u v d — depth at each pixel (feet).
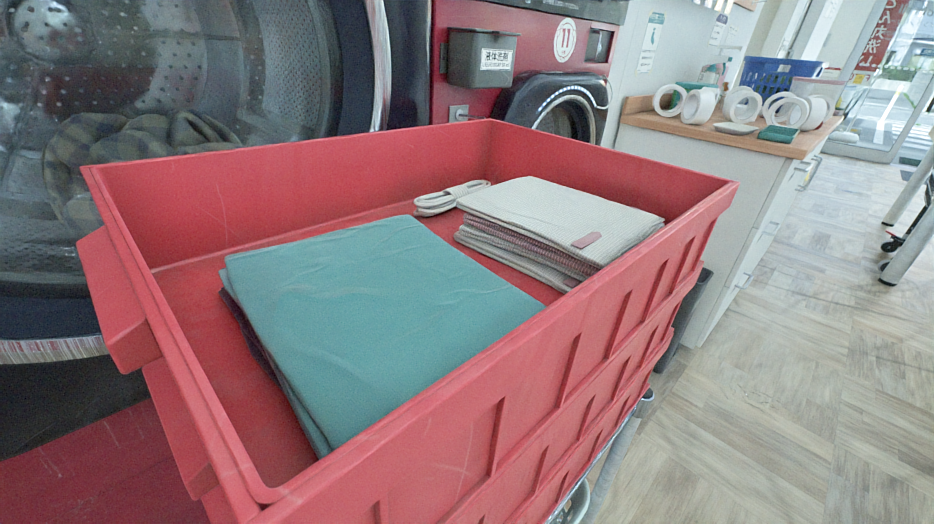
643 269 0.871
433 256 1.179
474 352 0.827
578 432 1.172
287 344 0.806
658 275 1.071
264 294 0.947
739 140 3.765
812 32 11.206
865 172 15.042
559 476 1.155
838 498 3.551
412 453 0.452
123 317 0.570
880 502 3.542
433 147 1.832
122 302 0.596
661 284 1.159
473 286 1.052
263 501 0.345
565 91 3.053
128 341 0.558
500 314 0.954
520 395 0.676
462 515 0.675
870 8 15.457
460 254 1.202
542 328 0.584
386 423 0.421
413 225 1.356
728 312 6.027
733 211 4.020
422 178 1.862
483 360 0.515
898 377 5.024
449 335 0.866
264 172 1.333
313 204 1.512
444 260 1.160
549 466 1.080
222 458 0.375
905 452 4.031
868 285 7.122
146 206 1.135
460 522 0.680
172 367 0.467
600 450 1.575
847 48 16.260
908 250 6.837
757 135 3.926
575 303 0.645
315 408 0.677
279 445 0.745
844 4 15.926
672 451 3.843
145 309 0.554
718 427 4.133
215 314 1.058
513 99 2.712
